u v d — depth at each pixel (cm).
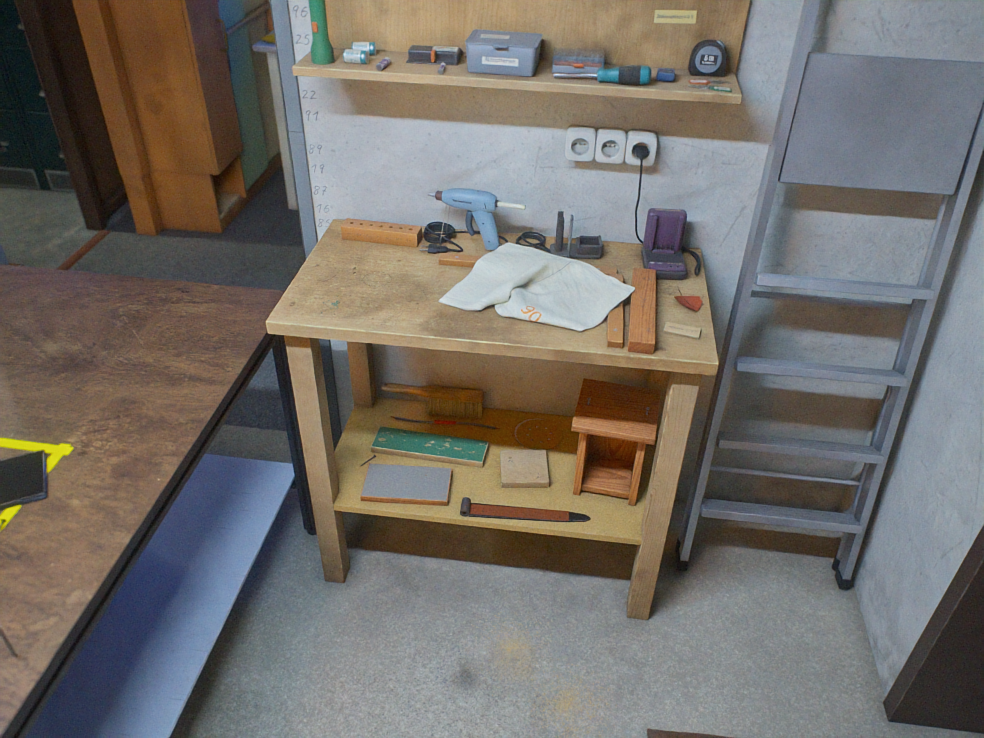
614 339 156.9
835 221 184.2
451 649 199.6
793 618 209.3
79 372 159.0
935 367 182.2
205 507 204.2
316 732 181.7
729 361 188.2
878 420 197.9
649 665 197.3
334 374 230.4
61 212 385.2
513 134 181.6
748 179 180.9
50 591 117.3
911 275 189.7
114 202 383.1
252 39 384.5
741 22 160.2
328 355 225.3
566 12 163.2
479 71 160.6
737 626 206.9
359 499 198.5
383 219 198.7
